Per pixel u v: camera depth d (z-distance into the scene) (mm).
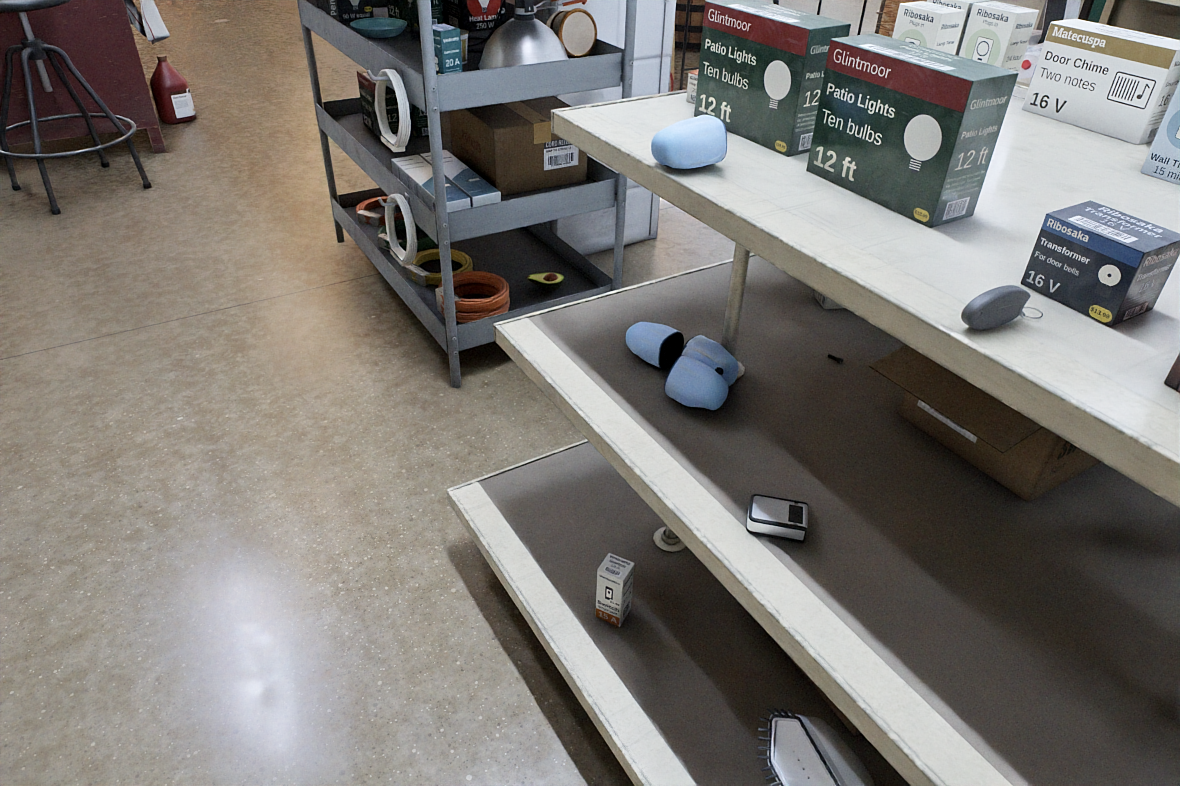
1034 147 1145
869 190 964
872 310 786
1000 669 850
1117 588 945
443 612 1510
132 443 1880
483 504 1531
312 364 2163
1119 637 888
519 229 2600
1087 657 865
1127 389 657
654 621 1321
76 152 2811
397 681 1389
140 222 2854
